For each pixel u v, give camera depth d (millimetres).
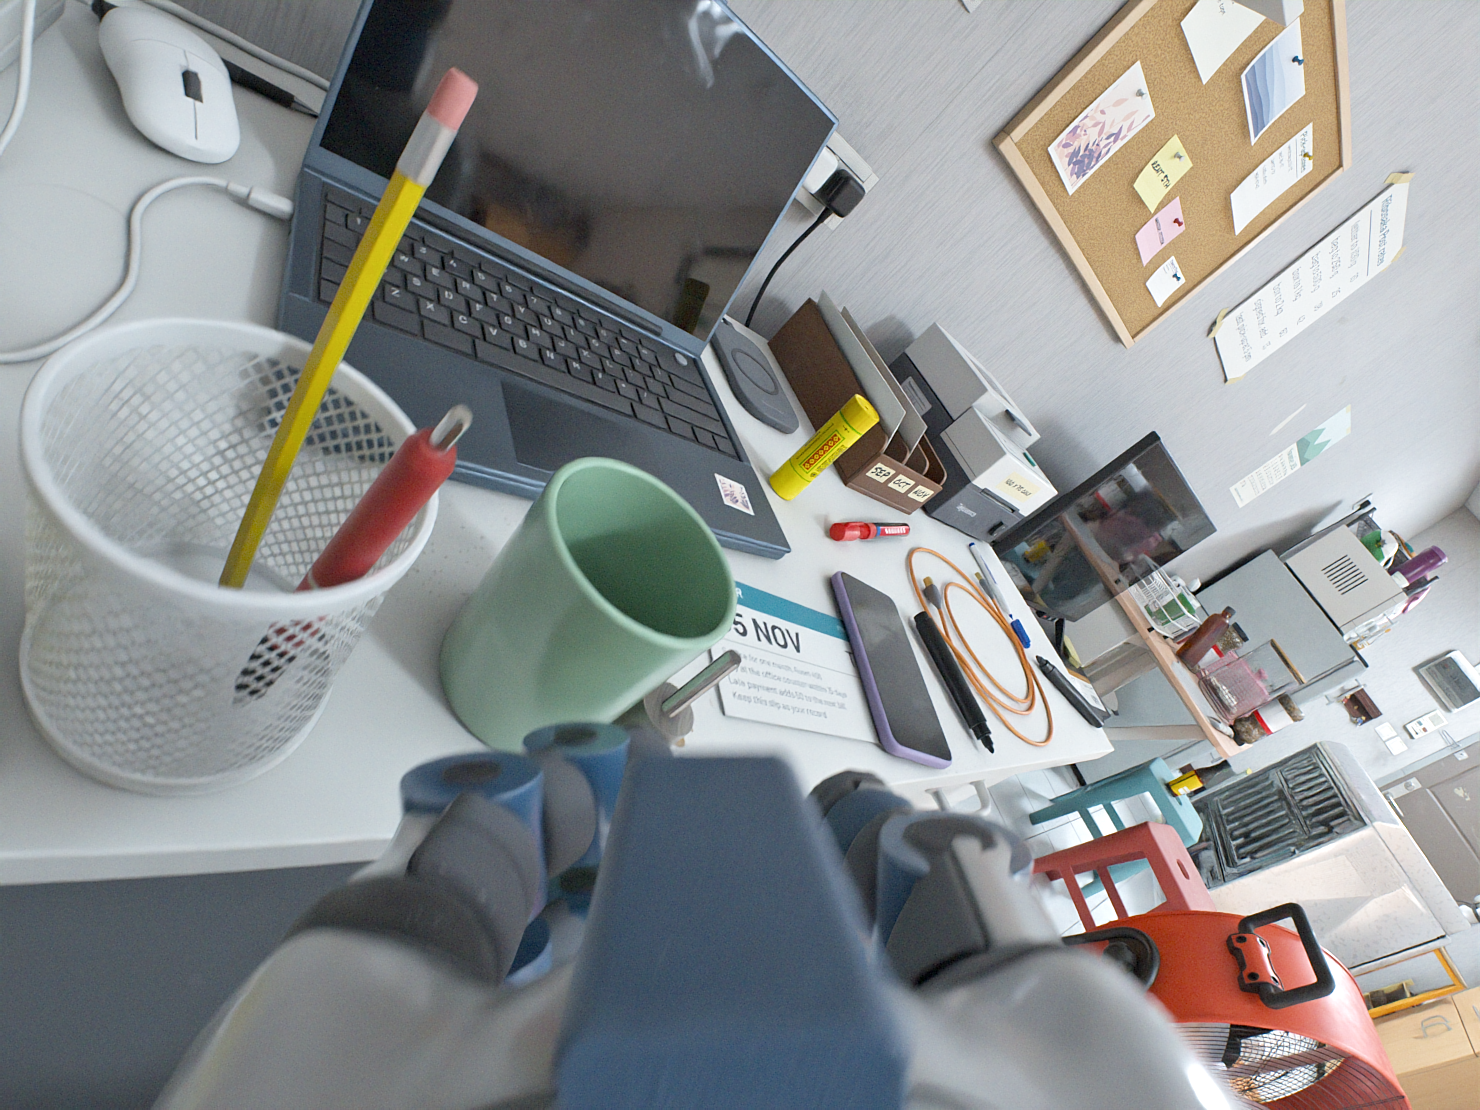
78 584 169
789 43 556
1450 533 3481
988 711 572
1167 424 1373
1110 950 1099
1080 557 1345
